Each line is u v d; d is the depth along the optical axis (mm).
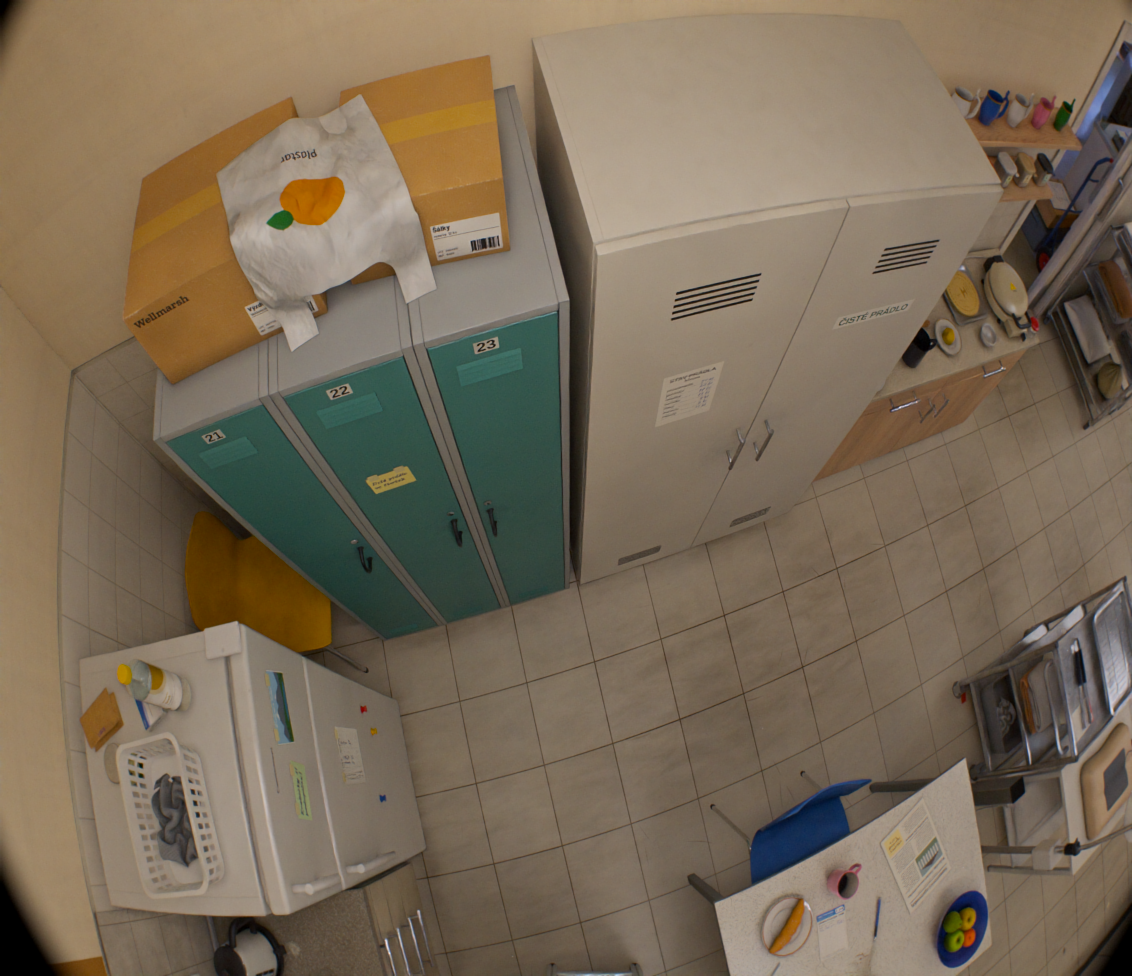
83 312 1247
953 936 1492
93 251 1126
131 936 1006
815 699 2576
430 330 1060
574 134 1081
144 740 1012
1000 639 2631
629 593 2736
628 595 2733
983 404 3072
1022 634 2633
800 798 2431
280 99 1085
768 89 1144
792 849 1975
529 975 2177
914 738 2494
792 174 1065
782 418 1802
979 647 2624
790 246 1111
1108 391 2822
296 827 1213
